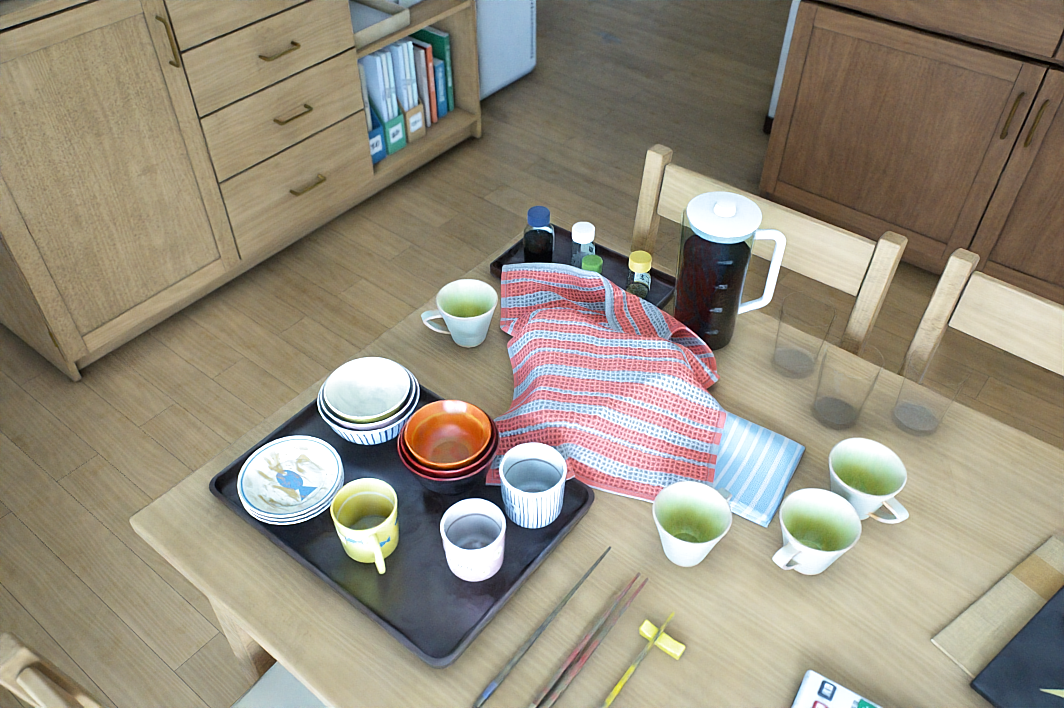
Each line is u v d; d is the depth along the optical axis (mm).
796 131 2636
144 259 2307
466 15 2919
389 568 1056
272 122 2427
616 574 1058
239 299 2569
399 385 1189
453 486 1075
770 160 2740
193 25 2119
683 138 3219
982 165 2342
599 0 4090
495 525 1038
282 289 2602
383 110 2860
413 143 3011
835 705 923
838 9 2369
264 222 2562
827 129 2569
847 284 1393
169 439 2189
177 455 2152
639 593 1040
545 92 3465
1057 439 2196
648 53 3706
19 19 1818
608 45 3759
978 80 2240
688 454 1176
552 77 3554
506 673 960
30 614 1850
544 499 1032
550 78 3548
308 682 966
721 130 3259
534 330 1246
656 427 1180
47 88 1926
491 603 1022
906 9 2249
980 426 1228
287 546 1055
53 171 2016
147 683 1743
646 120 3311
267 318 2510
